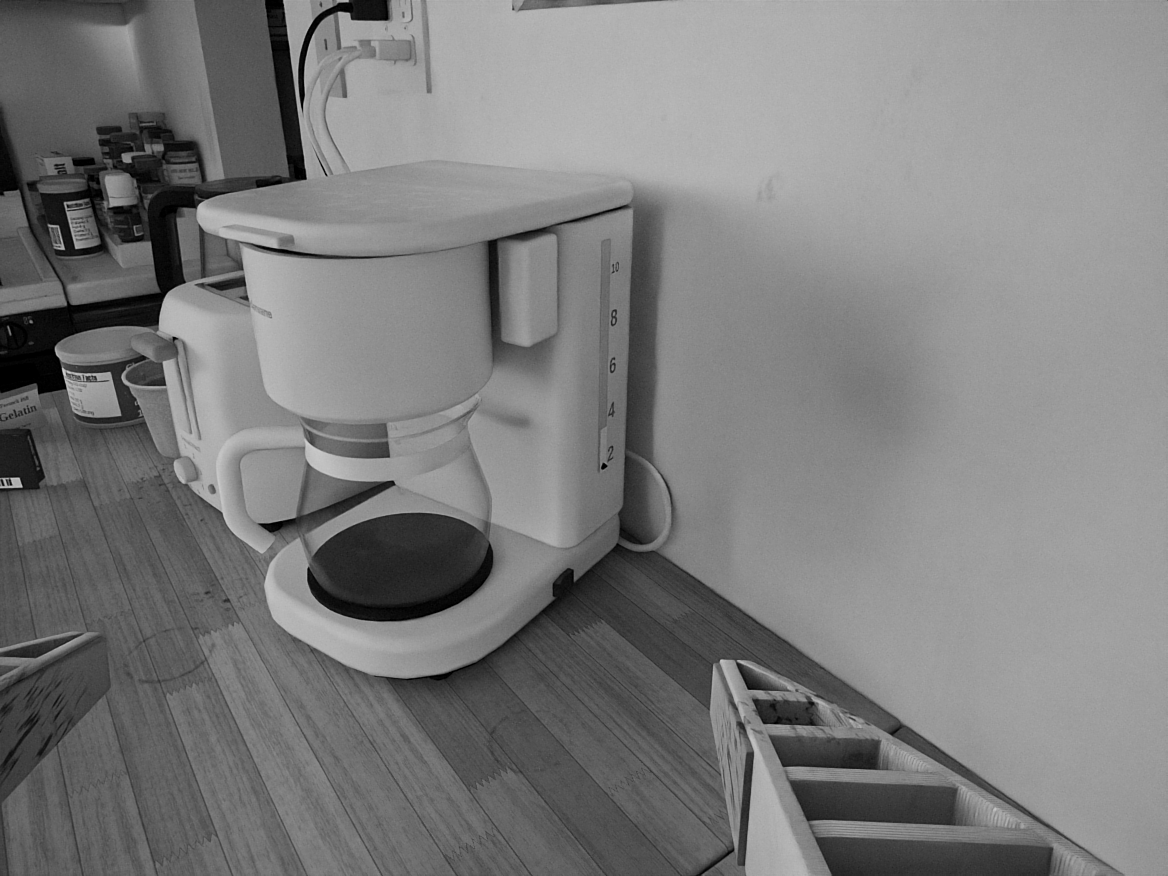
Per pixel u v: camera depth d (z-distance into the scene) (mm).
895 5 403
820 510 527
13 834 437
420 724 510
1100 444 377
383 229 412
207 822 444
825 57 442
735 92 497
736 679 120
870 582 508
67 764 479
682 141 544
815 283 485
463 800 459
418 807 454
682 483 636
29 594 627
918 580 478
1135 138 335
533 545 616
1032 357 392
